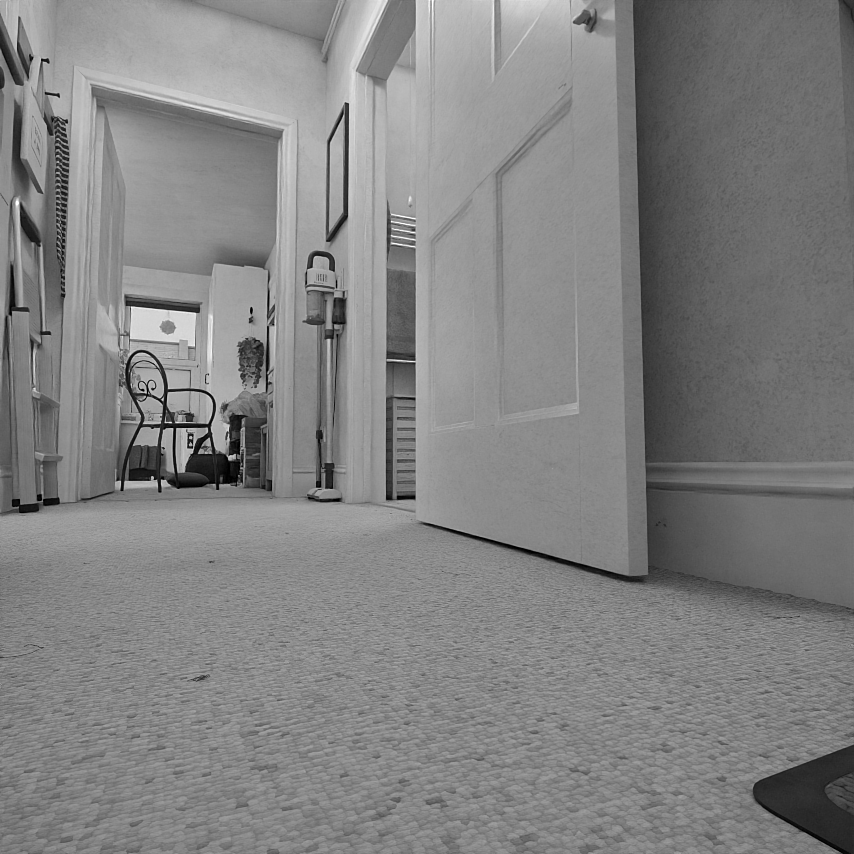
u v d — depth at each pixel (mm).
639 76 995
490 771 307
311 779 299
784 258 747
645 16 986
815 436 705
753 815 268
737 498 779
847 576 649
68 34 2707
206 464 5111
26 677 444
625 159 838
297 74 3154
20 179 2174
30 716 375
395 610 649
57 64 2680
